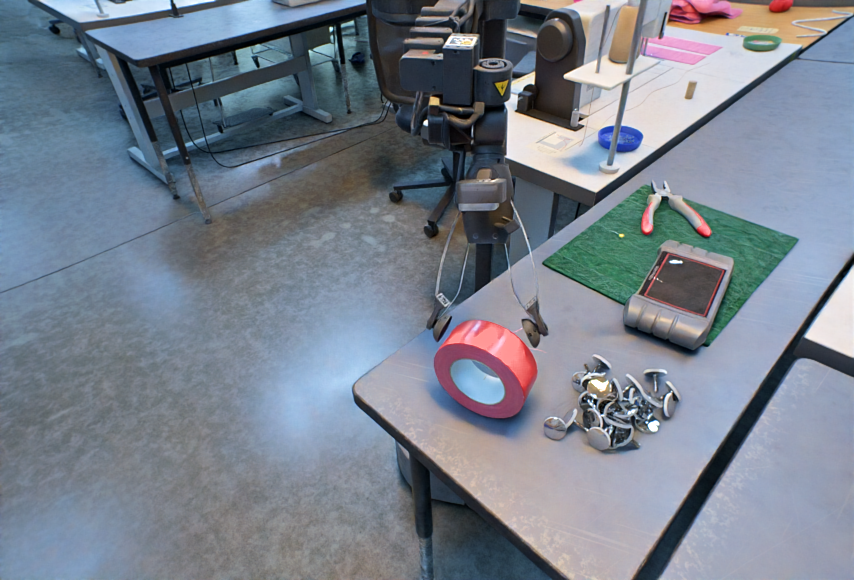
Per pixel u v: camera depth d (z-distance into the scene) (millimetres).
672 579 574
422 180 2512
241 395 1711
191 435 1602
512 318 880
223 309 2022
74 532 1397
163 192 2692
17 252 2327
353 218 2477
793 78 1625
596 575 578
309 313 1994
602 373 750
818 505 635
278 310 2010
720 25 2055
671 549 1320
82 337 1927
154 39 2105
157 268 2223
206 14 2378
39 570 1339
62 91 3737
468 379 740
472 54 575
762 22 2048
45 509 1448
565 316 881
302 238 2363
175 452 1560
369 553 1329
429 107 607
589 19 1314
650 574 1278
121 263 2254
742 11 2123
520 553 1320
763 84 1604
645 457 683
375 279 2136
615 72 1079
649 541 604
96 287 2138
